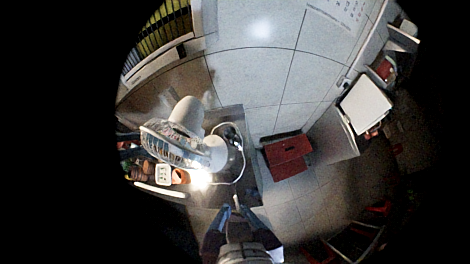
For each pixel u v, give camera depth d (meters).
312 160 1.012
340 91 0.543
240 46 0.199
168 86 0.160
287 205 0.811
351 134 0.500
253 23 0.148
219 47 0.173
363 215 0.592
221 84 0.287
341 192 0.934
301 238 0.492
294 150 0.745
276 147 0.735
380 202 0.662
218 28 0.122
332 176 1.088
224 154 0.307
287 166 0.887
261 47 0.225
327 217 0.695
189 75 0.190
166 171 0.164
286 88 0.414
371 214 0.548
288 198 0.869
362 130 0.448
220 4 0.066
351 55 0.289
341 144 0.591
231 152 0.335
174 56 0.070
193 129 0.157
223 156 0.301
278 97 0.453
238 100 0.388
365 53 0.270
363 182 1.017
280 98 0.463
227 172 0.286
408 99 0.871
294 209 0.783
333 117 0.654
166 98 0.163
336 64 0.337
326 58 0.305
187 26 0.064
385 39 0.150
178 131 0.161
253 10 0.113
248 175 0.300
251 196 0.254
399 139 1.278
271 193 0.882
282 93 0.436
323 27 0.181
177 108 0.127
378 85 0.346
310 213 0.750
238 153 0.339
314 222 0.658
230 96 0.352
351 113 0.526
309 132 1.026
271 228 0.583
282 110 0.560
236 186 0.264
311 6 0.114
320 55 0.289
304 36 0.213
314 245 0.387
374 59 0.300
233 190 0.248
